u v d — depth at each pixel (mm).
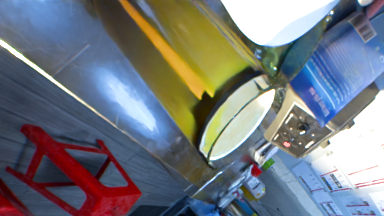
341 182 897
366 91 378
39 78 508
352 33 262
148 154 1289
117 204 822
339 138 695
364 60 270
